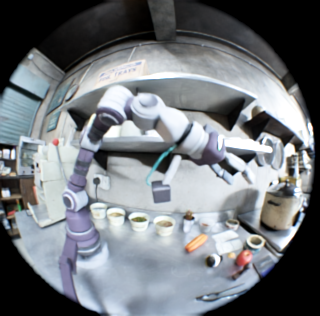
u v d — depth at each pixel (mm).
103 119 103
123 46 794
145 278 137
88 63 864
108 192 600
